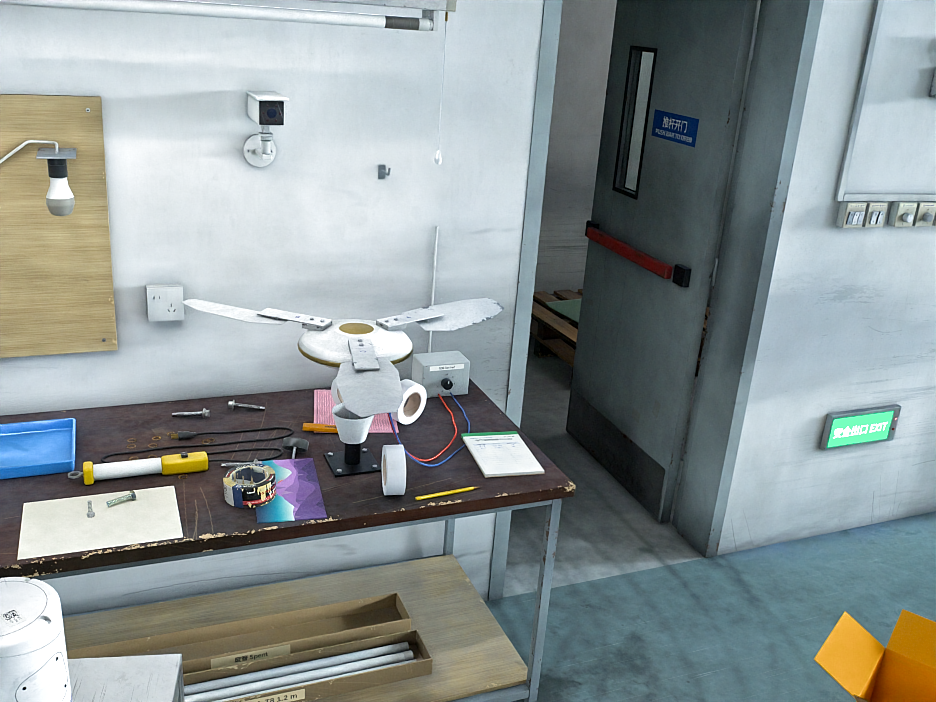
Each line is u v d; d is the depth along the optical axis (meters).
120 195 2.118
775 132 2.848
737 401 3.128
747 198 2.995
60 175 1.936
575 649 2.805
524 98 2.428
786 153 2.832
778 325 3.082
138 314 2.232
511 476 2.076
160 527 1.766
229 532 1.770
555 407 4.567
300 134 2.231
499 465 2.101
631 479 3.734
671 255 3.364
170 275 2.229
